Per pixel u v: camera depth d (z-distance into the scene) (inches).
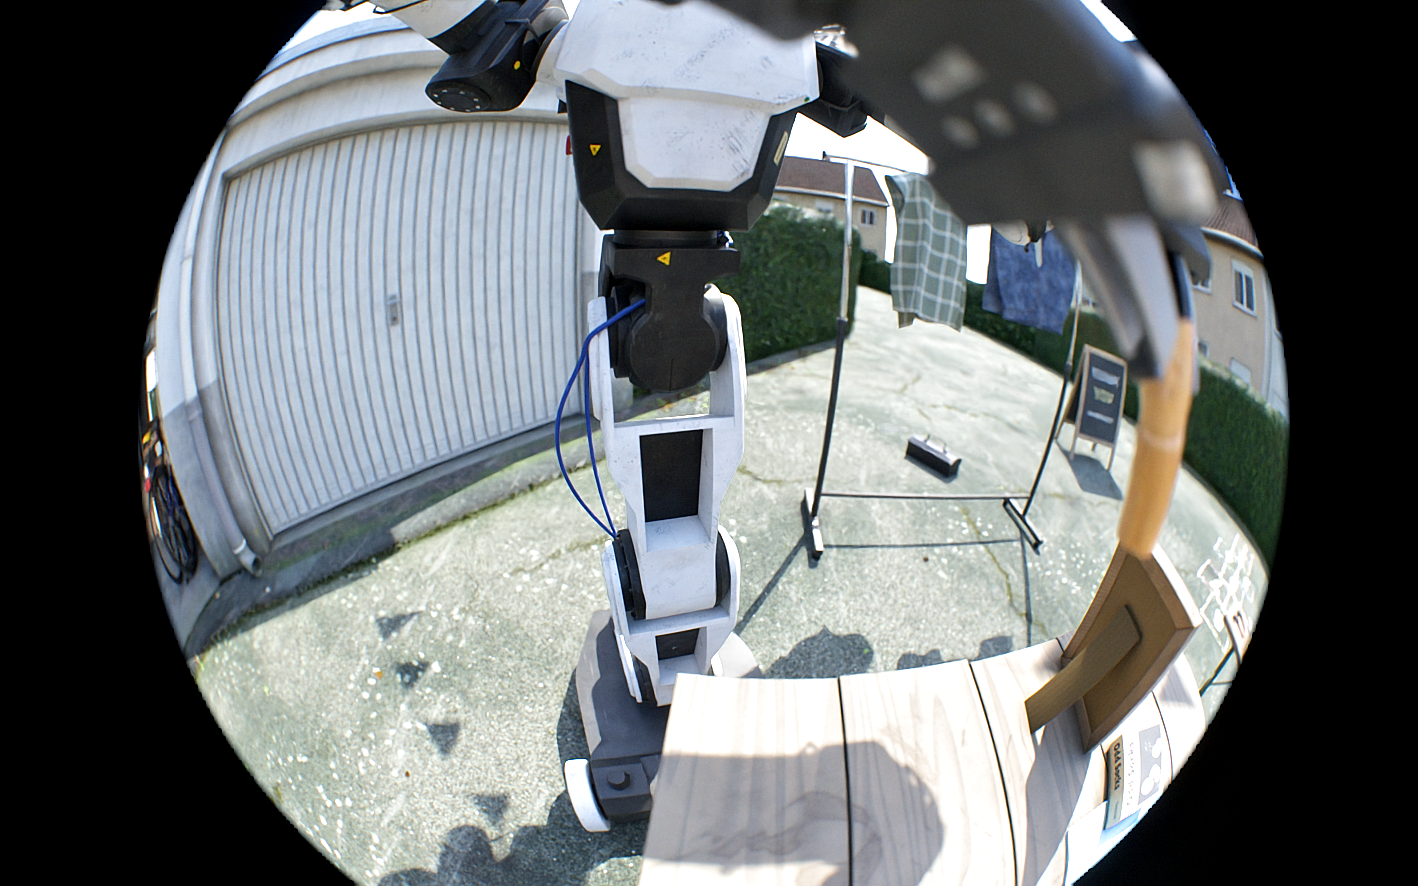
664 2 3.17
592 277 93.13
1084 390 87.35
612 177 12.23
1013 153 2.08
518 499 71.78
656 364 17.38
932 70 1.98
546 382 98.40
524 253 82.17
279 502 43.93
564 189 83.14
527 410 96.32
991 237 47.37
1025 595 48.13
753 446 96.38
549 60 9.76
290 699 17.33
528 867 15.02
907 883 4.06
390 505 63.58
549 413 101.82
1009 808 5.30
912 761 8.69
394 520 59.69
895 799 7.42
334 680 25.39
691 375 18.17
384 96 32.88
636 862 18.58
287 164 24.28
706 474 20.41
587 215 88.21
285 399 43.29
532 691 36.25
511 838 17.78
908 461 91.54
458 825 16.65
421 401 72.42
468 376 80.65
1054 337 228.07
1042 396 156.88
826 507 74.41
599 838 20.62
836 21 2.16
